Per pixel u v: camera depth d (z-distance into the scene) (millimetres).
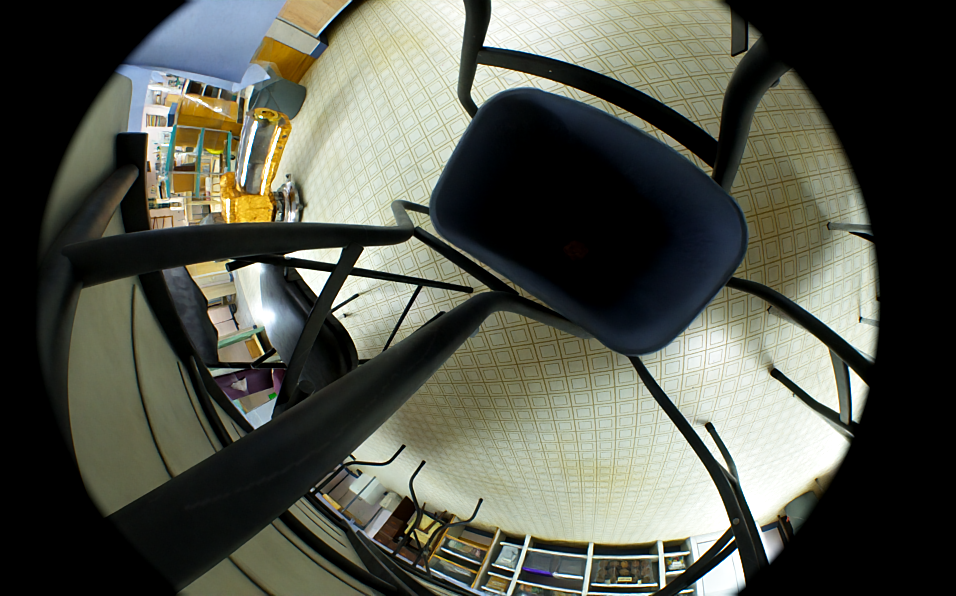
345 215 816
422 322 788
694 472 403
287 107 710
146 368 76
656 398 293
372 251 799
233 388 589
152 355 98
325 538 218
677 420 242
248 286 2094
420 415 1007
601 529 718
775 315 208
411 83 496
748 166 176
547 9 208
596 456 613
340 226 164
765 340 247
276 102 634
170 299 169
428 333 108
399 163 625
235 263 253
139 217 82
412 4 317
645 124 289
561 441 667
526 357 636
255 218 813
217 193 2492
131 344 67
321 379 338
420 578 376
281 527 124
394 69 494
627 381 502
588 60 268
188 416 131
